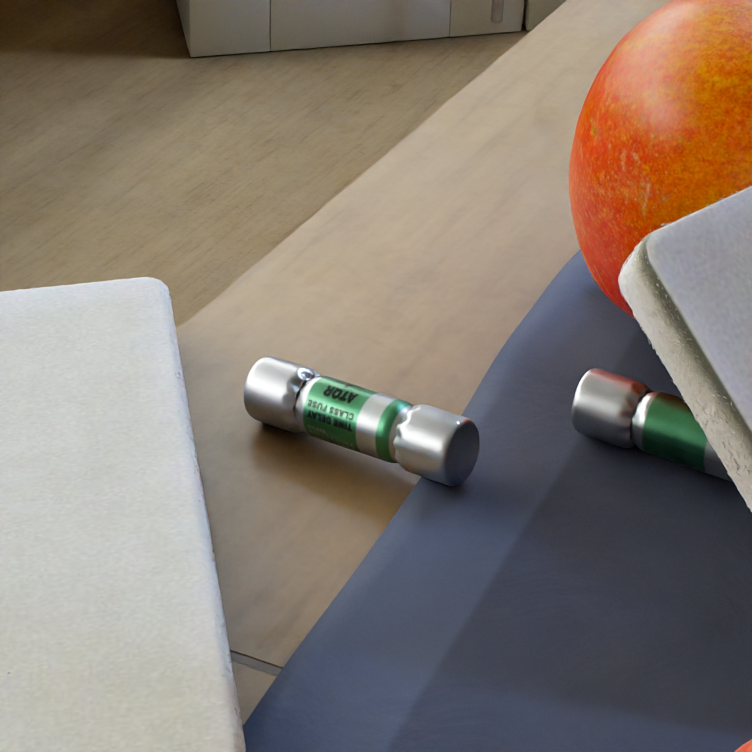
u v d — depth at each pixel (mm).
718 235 390
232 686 353
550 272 512
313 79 2272
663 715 370
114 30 2389
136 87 2252
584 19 652
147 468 409
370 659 382
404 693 374
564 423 450
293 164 2091
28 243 1945
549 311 491
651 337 391
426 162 565
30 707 348
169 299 472
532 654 384
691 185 422
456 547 410
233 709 347
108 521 394
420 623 391
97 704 348
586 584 400
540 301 494
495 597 397
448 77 2277
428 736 364
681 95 422
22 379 440
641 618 392
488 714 370
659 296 385
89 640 363
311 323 491
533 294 503
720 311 383
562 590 399
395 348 481
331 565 409
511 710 371
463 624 391
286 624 394
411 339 484
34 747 339
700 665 381
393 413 428
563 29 645
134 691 350
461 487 428
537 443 443
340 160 2099
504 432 446
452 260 517
